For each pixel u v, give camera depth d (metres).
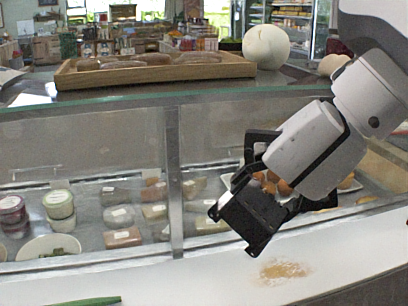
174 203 0.614
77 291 0.555
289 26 7.829
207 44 5.991
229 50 6.131
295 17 7.422
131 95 0.491
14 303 0.513
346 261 0.636
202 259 0.651
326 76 0.633
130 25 9.516
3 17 8.504
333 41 0.711
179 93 0.512
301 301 0.550
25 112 0.470
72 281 0.577
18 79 0.601
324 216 0.794
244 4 9.710
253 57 0.672
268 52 0.654
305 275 0.605
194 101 0.545
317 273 0.608
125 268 0.620
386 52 0.179
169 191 0.600
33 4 8.635
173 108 0.540
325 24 6.450
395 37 0.166
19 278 0.585
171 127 0.552
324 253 0.662
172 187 0.599
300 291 0.567
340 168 0.380
